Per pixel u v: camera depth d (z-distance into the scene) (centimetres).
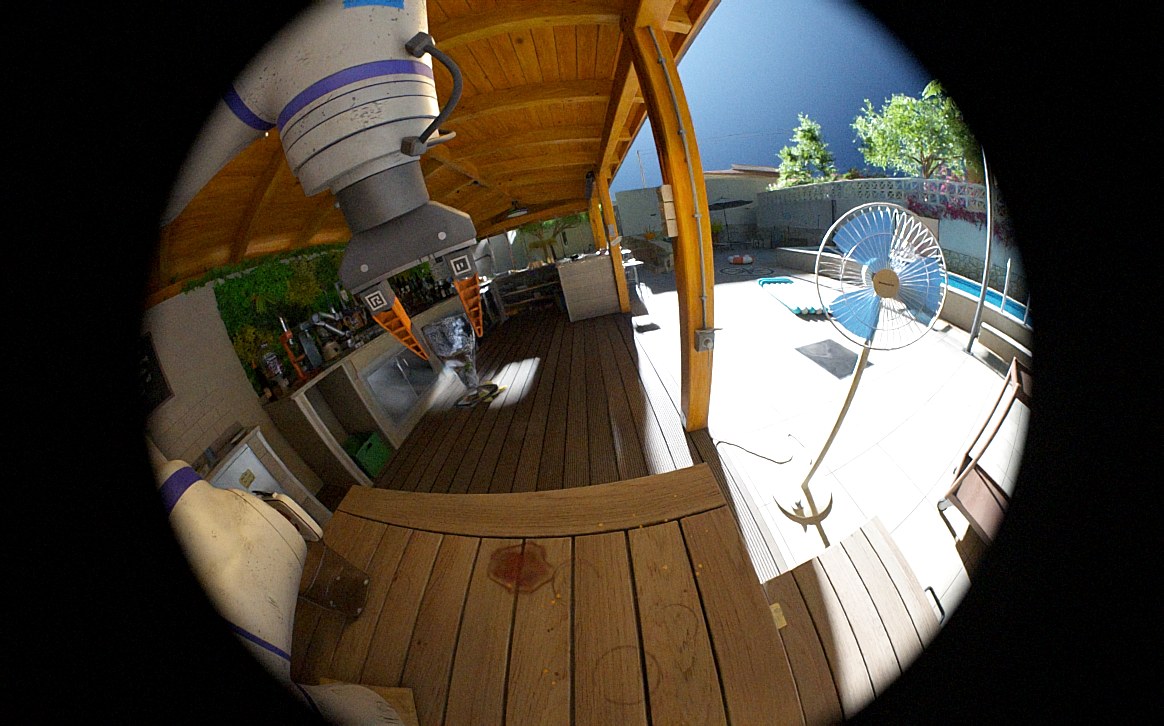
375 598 19.2
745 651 11.0
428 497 40.1
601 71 97.2
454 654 14.5
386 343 180.6
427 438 177.5
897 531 34.7
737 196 1071.6
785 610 23.8
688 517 29.4
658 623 17.5
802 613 21.2
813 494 71.5
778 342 194.9
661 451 126.9
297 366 109.1
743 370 172.7
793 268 464.0
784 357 171.9
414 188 10.5
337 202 8.2
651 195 1094.5
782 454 99.2
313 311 151.8
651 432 142.0
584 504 35.6
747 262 573.5
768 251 789.3
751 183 1027.1
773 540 65.4
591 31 59.5
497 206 476.7
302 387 91.8
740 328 238.7
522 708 8.8
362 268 11.9
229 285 58.3
